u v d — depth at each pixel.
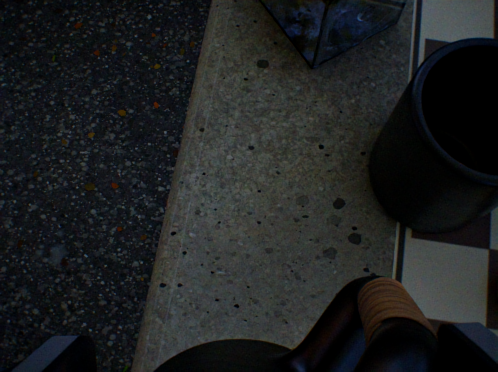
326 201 0.366
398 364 0.084
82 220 1.117
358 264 0.353
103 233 1.109
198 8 1.278
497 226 0.362
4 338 1.041
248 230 0.359
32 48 1.238
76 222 1.115
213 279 0.348
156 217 1.121
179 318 0.341
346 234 0.359
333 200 0.366
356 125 0.383
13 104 1.194
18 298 1.066
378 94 0.391
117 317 1.058
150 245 1.103
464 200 0.285
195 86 0.398
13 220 1.114
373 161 0.351
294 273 0.351
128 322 1.056
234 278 0.349
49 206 1.124
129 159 1.159
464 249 0.357
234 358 0.151
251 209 0.363
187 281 0.348
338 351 0.145
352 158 0.376
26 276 1.079
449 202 0.293
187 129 0.386
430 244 0.357
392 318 0.101
